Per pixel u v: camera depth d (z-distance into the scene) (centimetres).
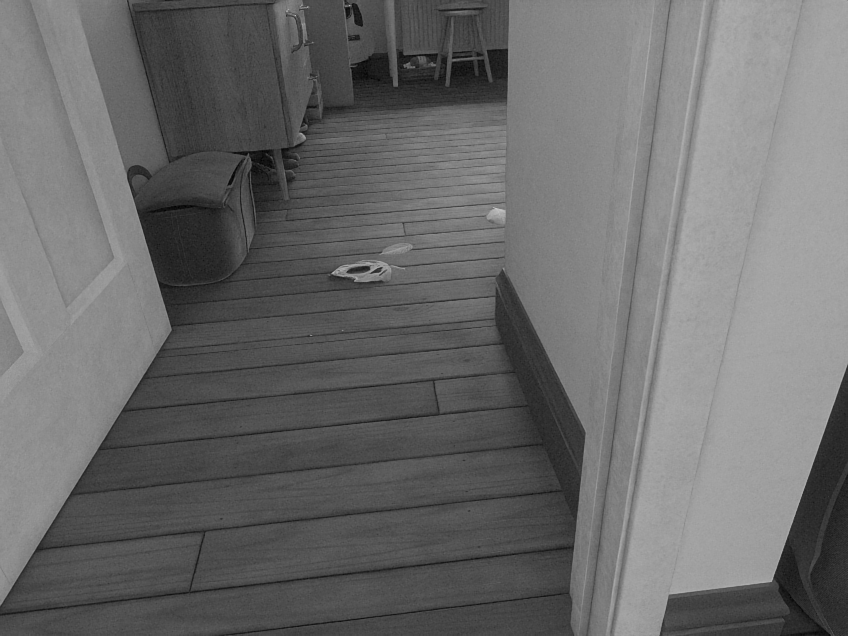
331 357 139.8
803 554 70.4
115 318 124.7
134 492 106.5
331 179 254.2
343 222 211.7
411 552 92.9
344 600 86.5
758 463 59.6
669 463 56.5
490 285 166.2
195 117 213.8
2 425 90.0
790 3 38.0
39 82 106.3
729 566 67.0
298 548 94.6
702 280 47.2
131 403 128.6
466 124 324.5
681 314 48.9
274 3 204.7
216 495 105.0
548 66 93.5
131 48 196.5
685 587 68.1
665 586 65.4
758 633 70.9
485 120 330.0
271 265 184.1
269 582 89.9
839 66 41.6
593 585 73.7
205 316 159.2
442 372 132.6
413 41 464.1
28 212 99.0
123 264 129.7
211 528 99.0
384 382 130.6
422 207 220.3
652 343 51.4
